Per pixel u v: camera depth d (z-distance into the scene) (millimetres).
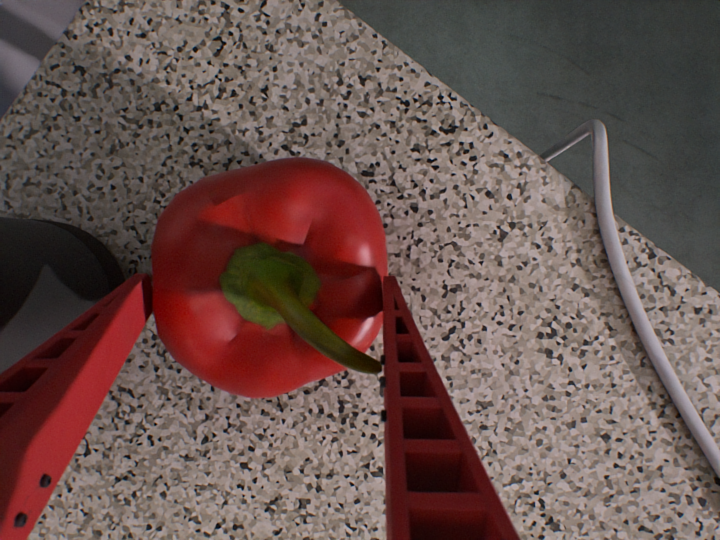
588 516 220
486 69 936
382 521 226
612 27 919
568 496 220
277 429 228
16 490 106
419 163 220
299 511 229
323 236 161
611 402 218
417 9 941
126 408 232
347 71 220
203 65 224
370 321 166
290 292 152
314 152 222
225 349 164
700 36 910
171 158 227
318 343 143
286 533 229
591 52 923
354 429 226
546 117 932
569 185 216
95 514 235
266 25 222
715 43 908
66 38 228
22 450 108
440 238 220
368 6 947
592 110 926
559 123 931
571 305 217
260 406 228
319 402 226
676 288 214
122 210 229
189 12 224
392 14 944
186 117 226
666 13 912
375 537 227
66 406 123
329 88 221
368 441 225
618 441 218
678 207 922
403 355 133
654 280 215
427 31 941
